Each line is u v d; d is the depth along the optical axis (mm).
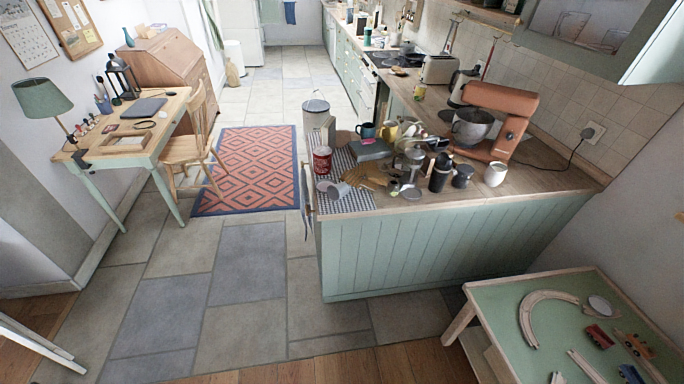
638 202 1135
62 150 1652
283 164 2839
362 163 1331
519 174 1298
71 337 1550
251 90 4344
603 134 1232
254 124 3492
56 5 1752
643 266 1138
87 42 1996
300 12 6073
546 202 1278
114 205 2150
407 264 1468
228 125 3458
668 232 1050
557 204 1311
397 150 1434
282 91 4342
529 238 1487
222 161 2859
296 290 1794
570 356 1018
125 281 1816
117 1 2412
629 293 1196
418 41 2901
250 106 3892
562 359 1016
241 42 4858
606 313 1139
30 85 1421
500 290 1221
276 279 1851
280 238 2115
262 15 5098
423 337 1591
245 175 2688
